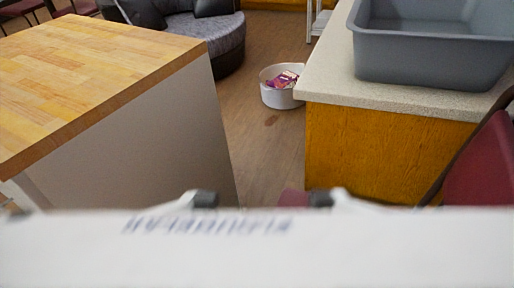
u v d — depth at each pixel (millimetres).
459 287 52
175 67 891
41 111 717
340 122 805
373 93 733
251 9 4009
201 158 1138
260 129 2105
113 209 855
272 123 2143
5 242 70
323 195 126
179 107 956
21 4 3310
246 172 1809
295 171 1785
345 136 830
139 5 2349
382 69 732
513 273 55
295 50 2993
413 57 684
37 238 71
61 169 692
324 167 936
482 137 582
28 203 727
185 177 1090
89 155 741
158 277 56
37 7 3256
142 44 975
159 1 2723
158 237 71
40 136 642
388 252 63
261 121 2172
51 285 54
